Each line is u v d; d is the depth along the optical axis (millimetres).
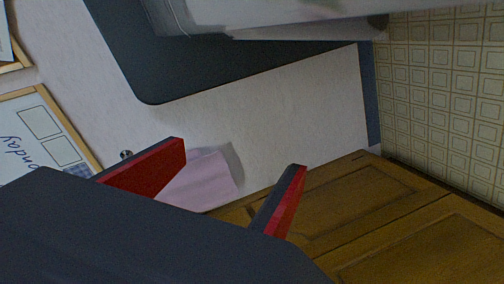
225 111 993
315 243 832
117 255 67
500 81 719
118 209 80
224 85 955
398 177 1004
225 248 69
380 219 853
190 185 961
